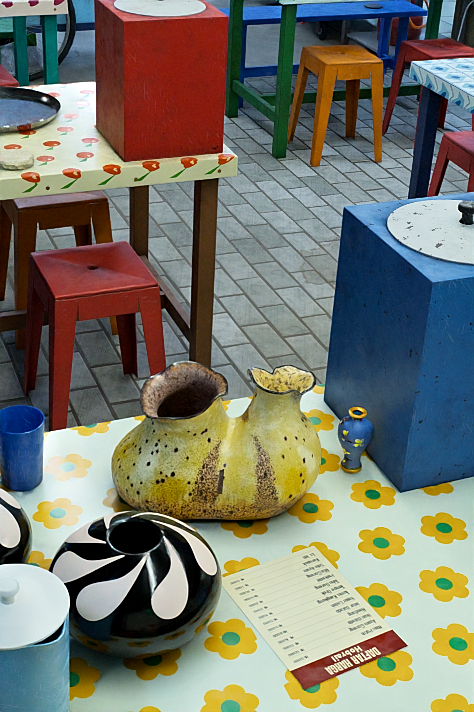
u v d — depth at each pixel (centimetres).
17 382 318.0
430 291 142.9
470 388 154.2
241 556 145.7
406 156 499.2
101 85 278.4
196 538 132.0
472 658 131.7
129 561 124.6
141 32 254.7
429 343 147.0
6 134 282.4
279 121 478.9
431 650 132.5
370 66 469.2
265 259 397.9
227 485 146.5
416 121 543.8
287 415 146.6
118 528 139.9
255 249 404.9
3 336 340.6
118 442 166.8
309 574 143.1
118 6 262.4
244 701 124.3
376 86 474.2
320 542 149.0
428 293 143.5
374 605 138.9
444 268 145.8
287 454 145.6
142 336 345.1
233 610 136.9
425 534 151.5
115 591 122.9
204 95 268.5
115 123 271.5
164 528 129.8
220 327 352.4
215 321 355.7
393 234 153.8
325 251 406.6
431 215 158.0
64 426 285.1
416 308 147.0
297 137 514.9
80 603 123.5
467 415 156.7
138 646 122.9
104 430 169.4
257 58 628.6
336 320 170.6
